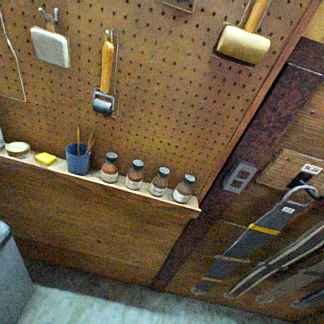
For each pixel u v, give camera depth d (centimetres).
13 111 51.2
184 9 34.4
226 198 64.5
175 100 44.6
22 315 94.3
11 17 38.1
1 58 43.2
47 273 112.4
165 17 35.4
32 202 80.5
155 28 36.6
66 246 100.8
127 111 47.5
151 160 56.0
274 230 63.7
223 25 35.2
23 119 52.3
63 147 56.7
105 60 38.4
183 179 54.2
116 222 82.1
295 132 49.3
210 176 56.4
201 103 44.3
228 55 36.0
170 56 39.2
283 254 70.2
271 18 33.9
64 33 38.8
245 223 73.1
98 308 105.4
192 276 104.9
